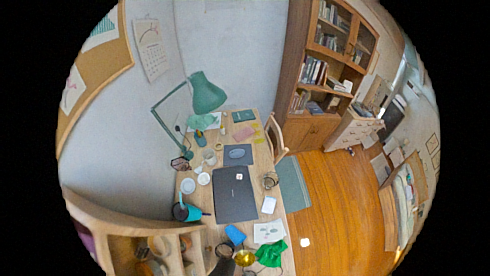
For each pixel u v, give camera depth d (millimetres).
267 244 390
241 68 837
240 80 935
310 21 292
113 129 177
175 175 602
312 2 171
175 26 383
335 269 463
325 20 267
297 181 1336
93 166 81
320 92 1083
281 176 1383
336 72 836
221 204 510
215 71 820
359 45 328
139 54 209
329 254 666
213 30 514
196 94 276
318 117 991
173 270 122
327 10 205
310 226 971
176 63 585
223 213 482
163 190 445
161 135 499
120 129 212
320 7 203
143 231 103
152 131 419
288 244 391
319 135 1274
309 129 1141
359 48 397
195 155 700
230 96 1064
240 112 943
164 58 408
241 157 698
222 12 395
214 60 734
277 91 1049
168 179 516
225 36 577
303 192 1242
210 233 426
